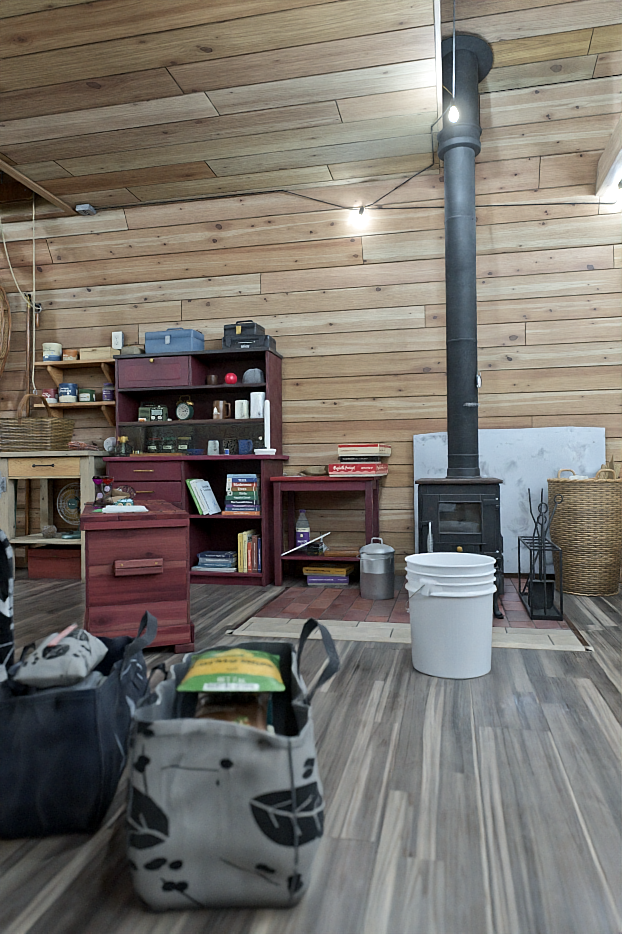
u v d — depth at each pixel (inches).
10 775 45.23
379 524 153.67
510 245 146.50
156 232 160.08
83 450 156.65
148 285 166.73
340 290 155.79
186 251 161.03
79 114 116.30
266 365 147.51
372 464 137.07
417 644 82.80
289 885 37.77
